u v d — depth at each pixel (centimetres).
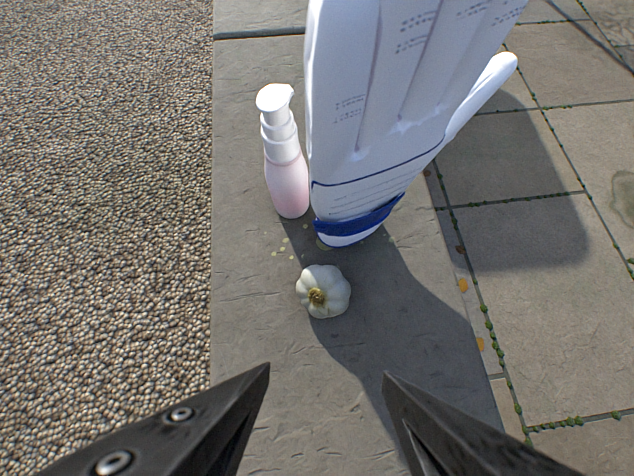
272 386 18.7
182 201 74.0
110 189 74.9
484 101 13.4
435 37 6.4
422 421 6.2
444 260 22.2
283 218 23.3
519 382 68.1
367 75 6.6
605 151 94.7
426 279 21.6
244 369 19.1
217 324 20.1
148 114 84.7
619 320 74.0
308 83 6.8
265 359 19.3
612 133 97.7
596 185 89.6
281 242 22.5
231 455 6.1
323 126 7.7
